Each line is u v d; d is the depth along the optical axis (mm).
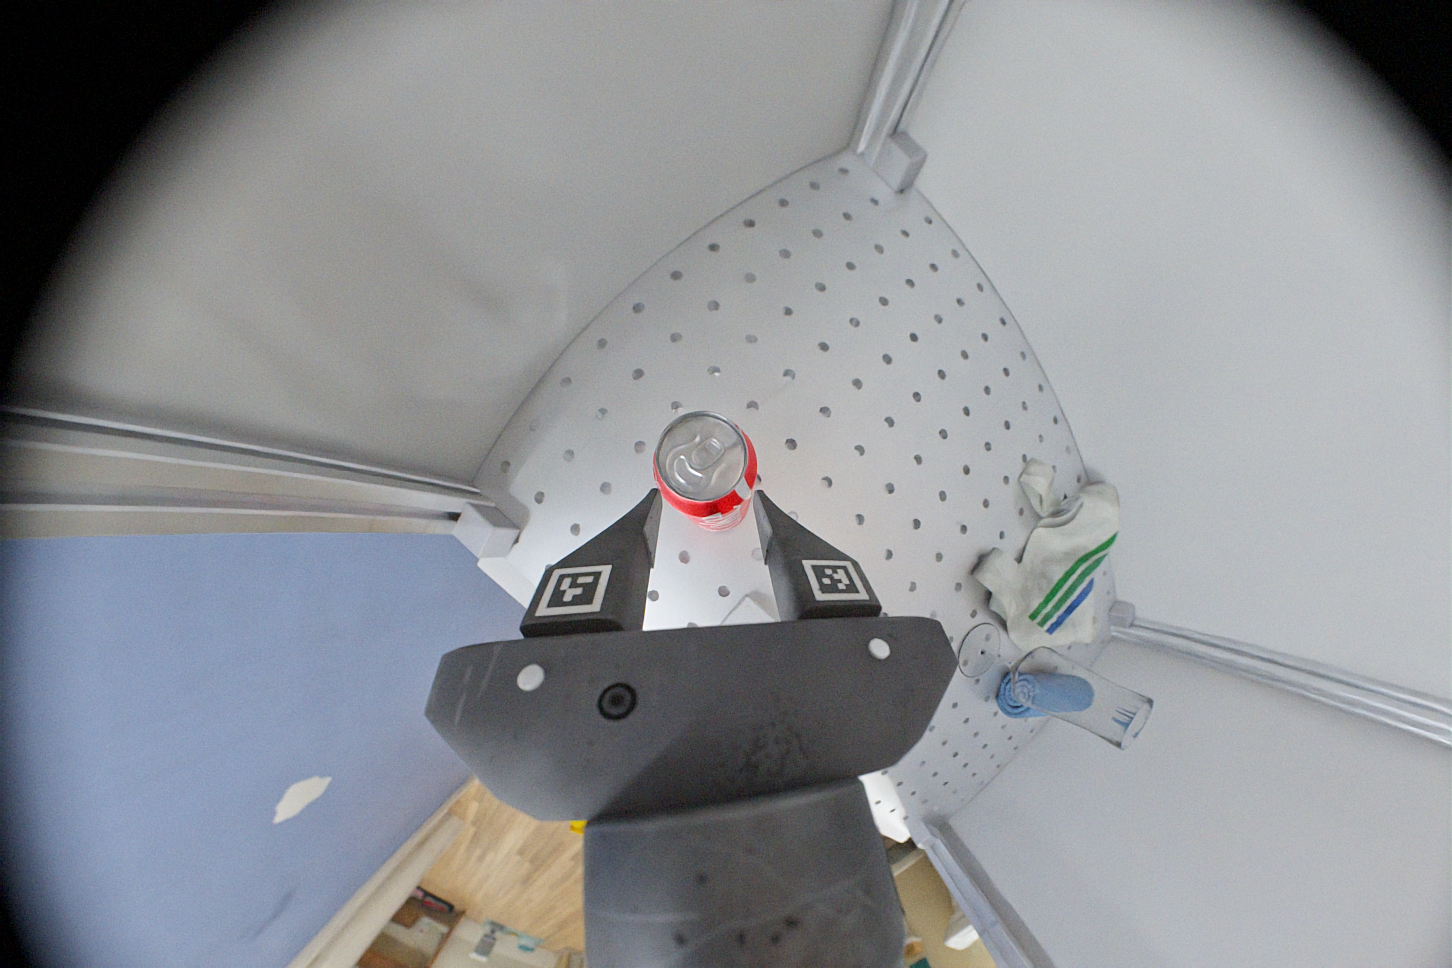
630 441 206
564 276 112
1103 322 144
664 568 248
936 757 401
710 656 58
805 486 246
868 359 212
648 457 214
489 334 107
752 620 263
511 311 106
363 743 268
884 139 99
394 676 287
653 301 165
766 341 195
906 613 307
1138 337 129
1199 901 136
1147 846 215
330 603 147
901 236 164
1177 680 284
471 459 167
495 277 82
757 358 199
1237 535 156
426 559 246
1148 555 281
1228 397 99
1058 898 261
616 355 177
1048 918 253
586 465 205
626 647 55
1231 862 130
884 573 287
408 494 113
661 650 56
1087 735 370
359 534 148
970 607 322
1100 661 416
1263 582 149
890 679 62
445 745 577
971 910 315
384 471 100
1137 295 104
